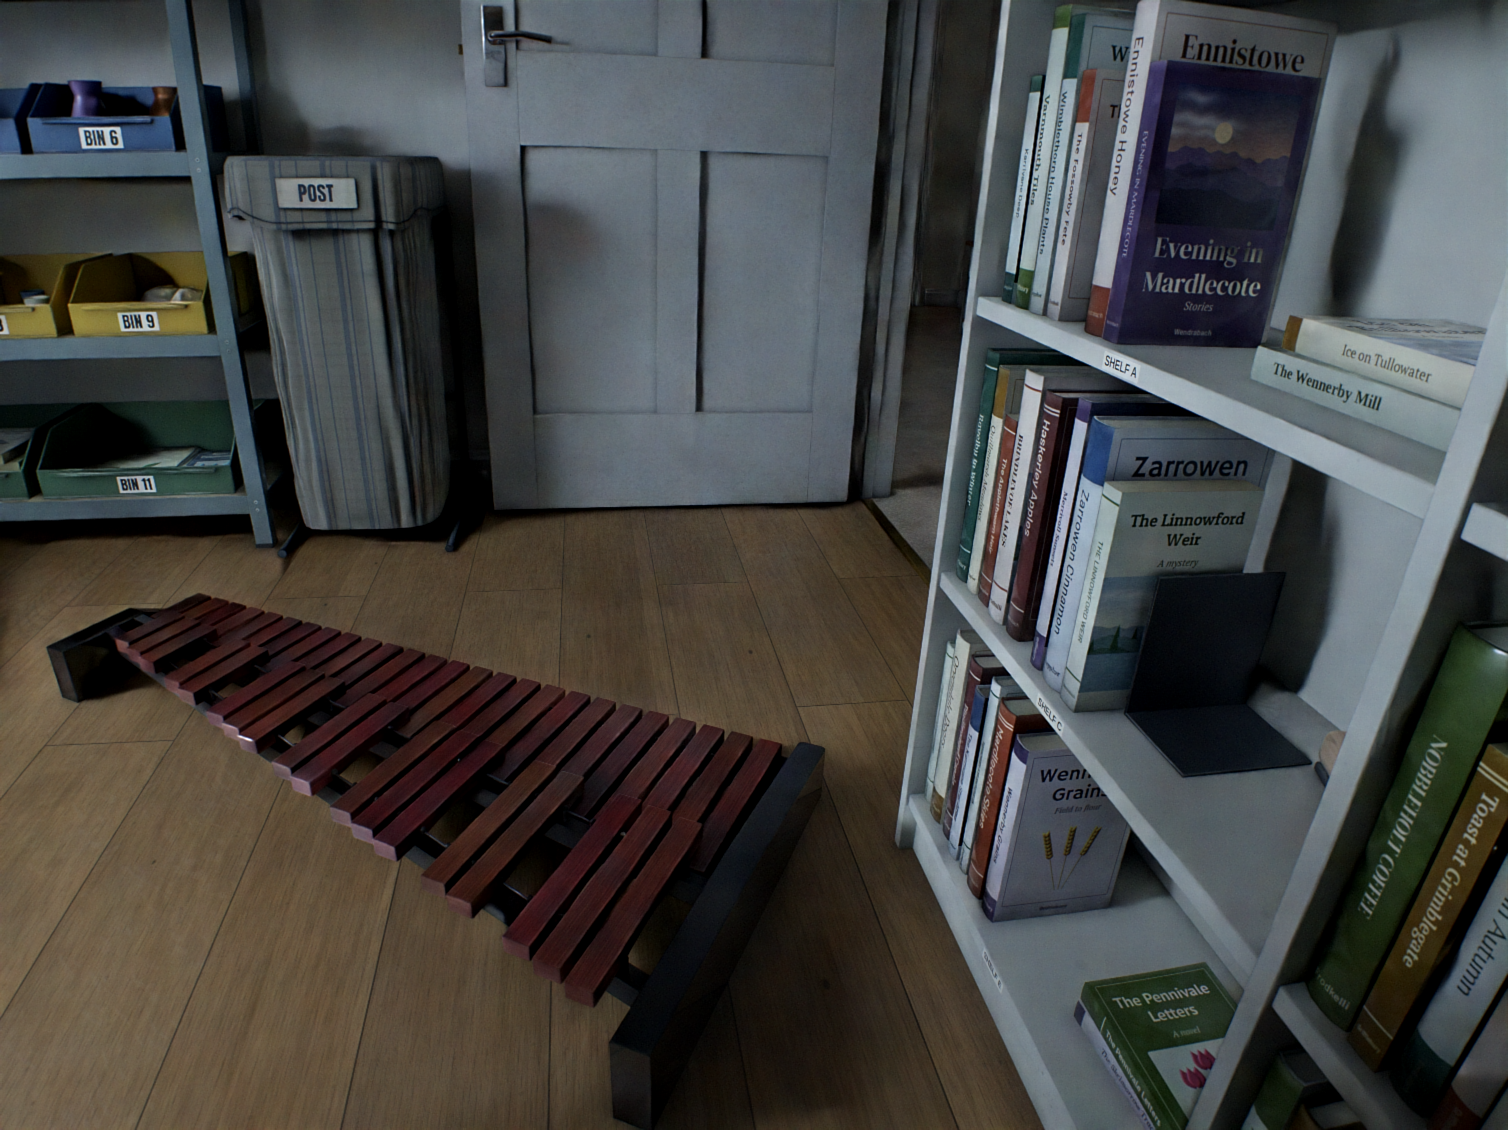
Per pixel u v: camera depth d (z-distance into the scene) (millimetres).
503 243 1959
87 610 1684
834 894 1120
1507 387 368
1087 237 756
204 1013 916
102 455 2074
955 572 1029
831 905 1103
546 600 1805
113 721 1370
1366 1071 463
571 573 1921
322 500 1920
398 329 1808
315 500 1928
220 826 1174
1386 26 678
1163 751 723
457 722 1259
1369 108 702
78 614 1669
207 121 1642
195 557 1917
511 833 1025
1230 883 593
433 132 2013
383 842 1001
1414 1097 440
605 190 1961
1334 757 675
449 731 1200
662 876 975
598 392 2145
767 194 2021
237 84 1903
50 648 1378
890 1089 881
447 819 1213
